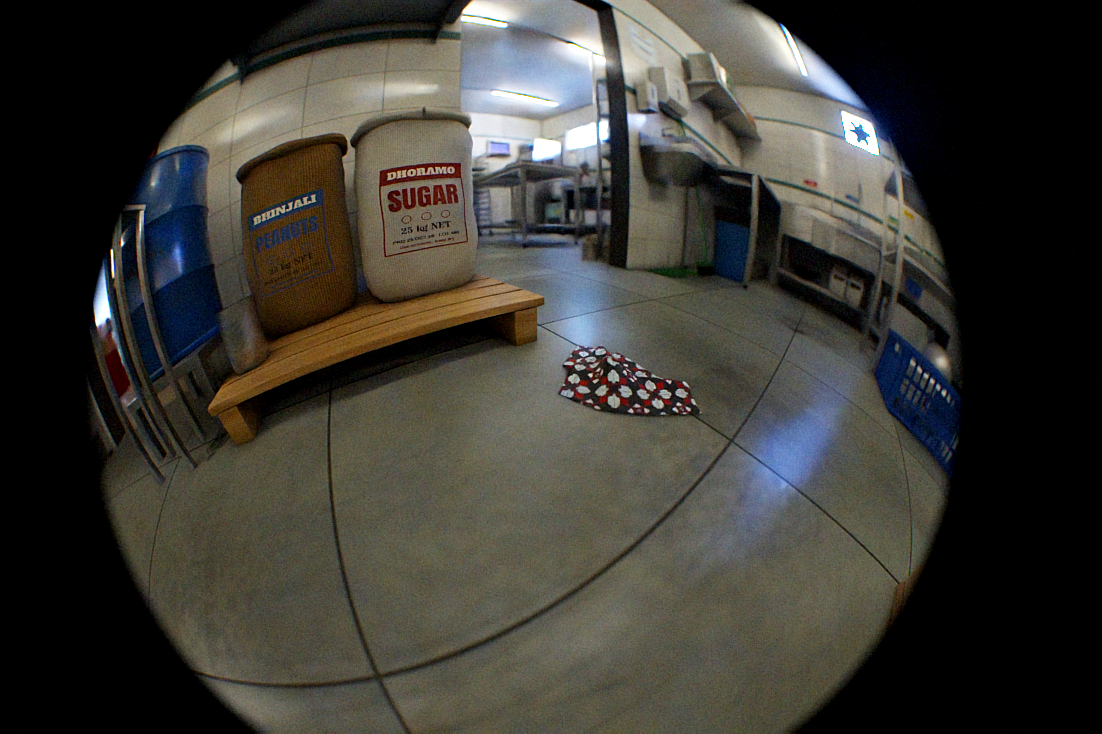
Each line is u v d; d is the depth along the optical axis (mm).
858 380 481
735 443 355
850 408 373
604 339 672
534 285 1140
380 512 287
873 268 720
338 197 486
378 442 389
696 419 412
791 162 1221
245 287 574
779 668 71
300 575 192
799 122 778
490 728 94
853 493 199
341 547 237
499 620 191
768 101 911
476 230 688
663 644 151
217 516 208
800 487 255
